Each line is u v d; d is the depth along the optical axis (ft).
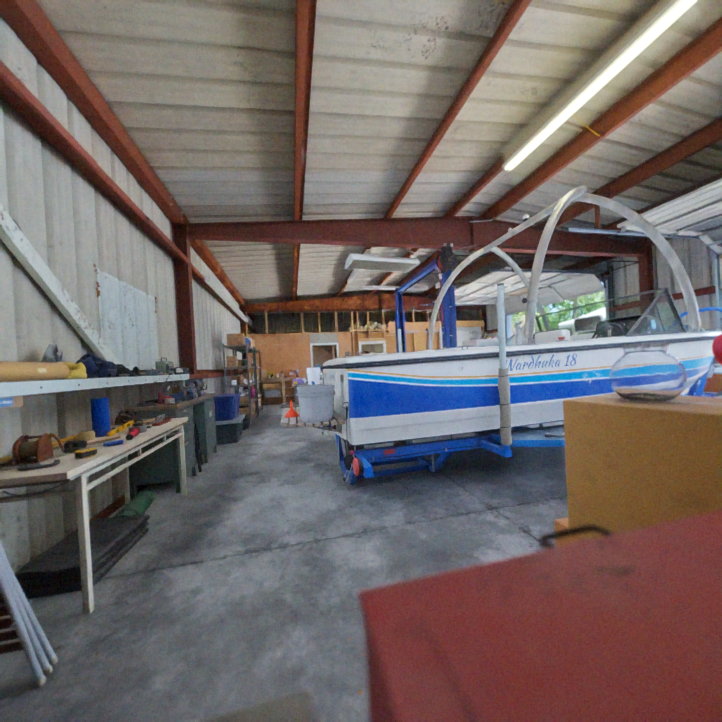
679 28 9.181
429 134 12.307
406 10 7.752
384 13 7.742
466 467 11.200
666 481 2.978
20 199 6.536
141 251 11.901
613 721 0.818
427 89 10.176
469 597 1.287
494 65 9.623
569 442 3.871
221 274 23.834
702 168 15.099
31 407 6.535
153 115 9.787
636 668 0.952
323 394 7.812
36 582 5.567
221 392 24.010
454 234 18.991
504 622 1.145
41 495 4.985
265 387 33.462
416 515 7.865
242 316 30.692
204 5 7.117
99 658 4.289
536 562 1.484
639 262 22.686
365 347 48.728
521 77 10.258
